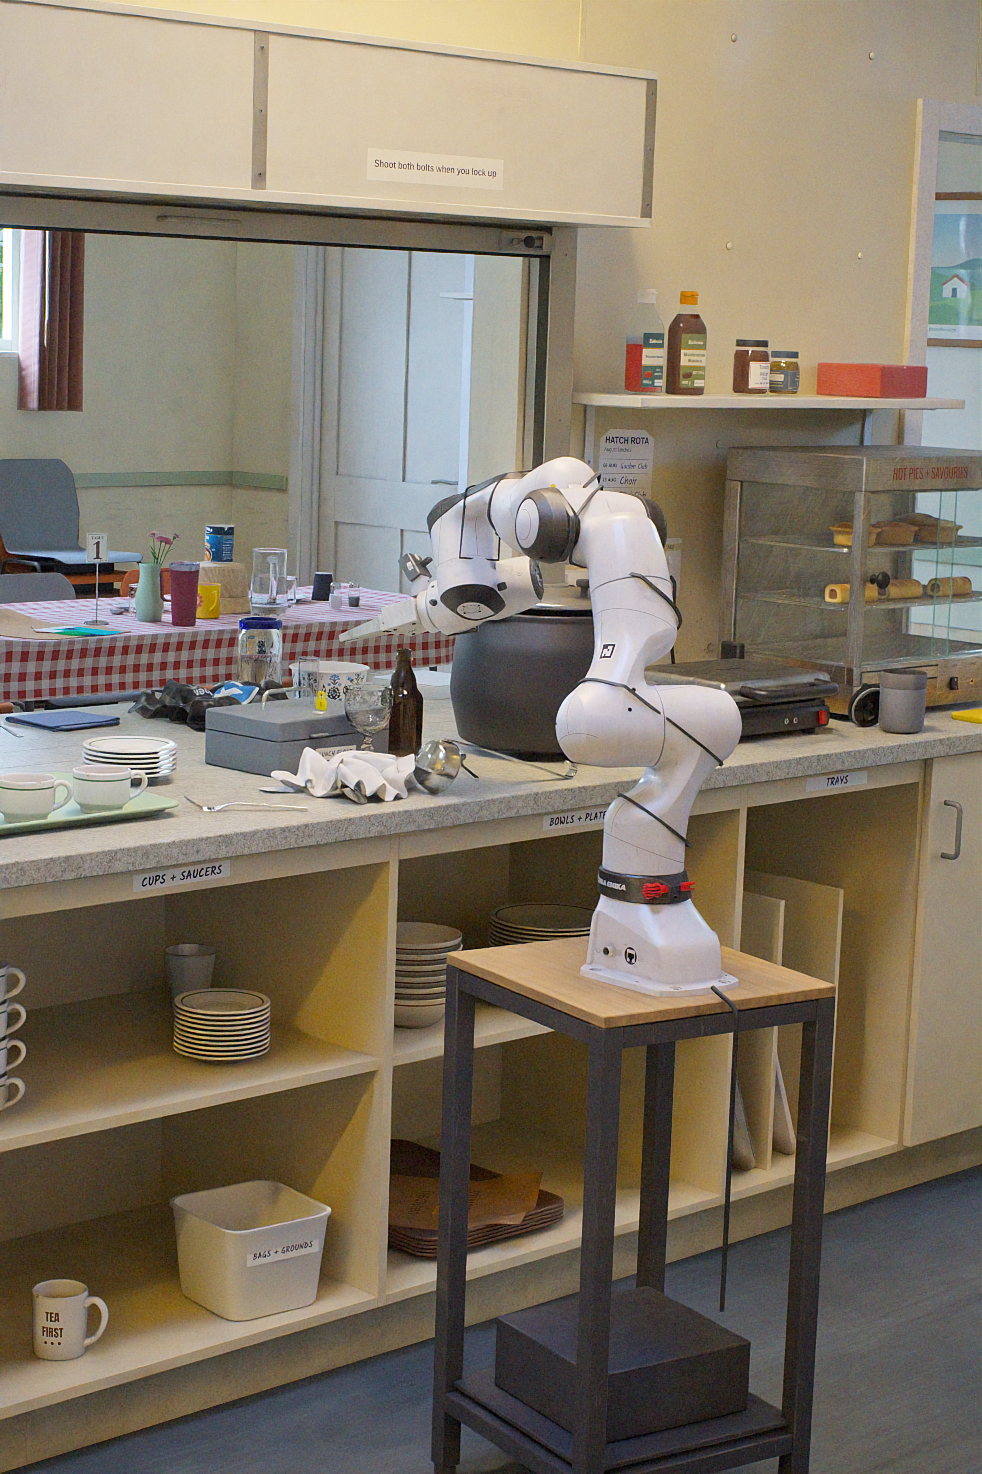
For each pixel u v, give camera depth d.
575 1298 4.515
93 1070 3.996
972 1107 5.171
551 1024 3.478
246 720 4.263
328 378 10.540
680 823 3.567
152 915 4.476
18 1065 4.008
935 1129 5.096
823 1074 3.588
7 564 9.985
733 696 4.705
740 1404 3.688
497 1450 3.896
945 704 5.342
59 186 3.885
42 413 10.241
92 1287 4.163
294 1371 4.121
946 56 5.627
